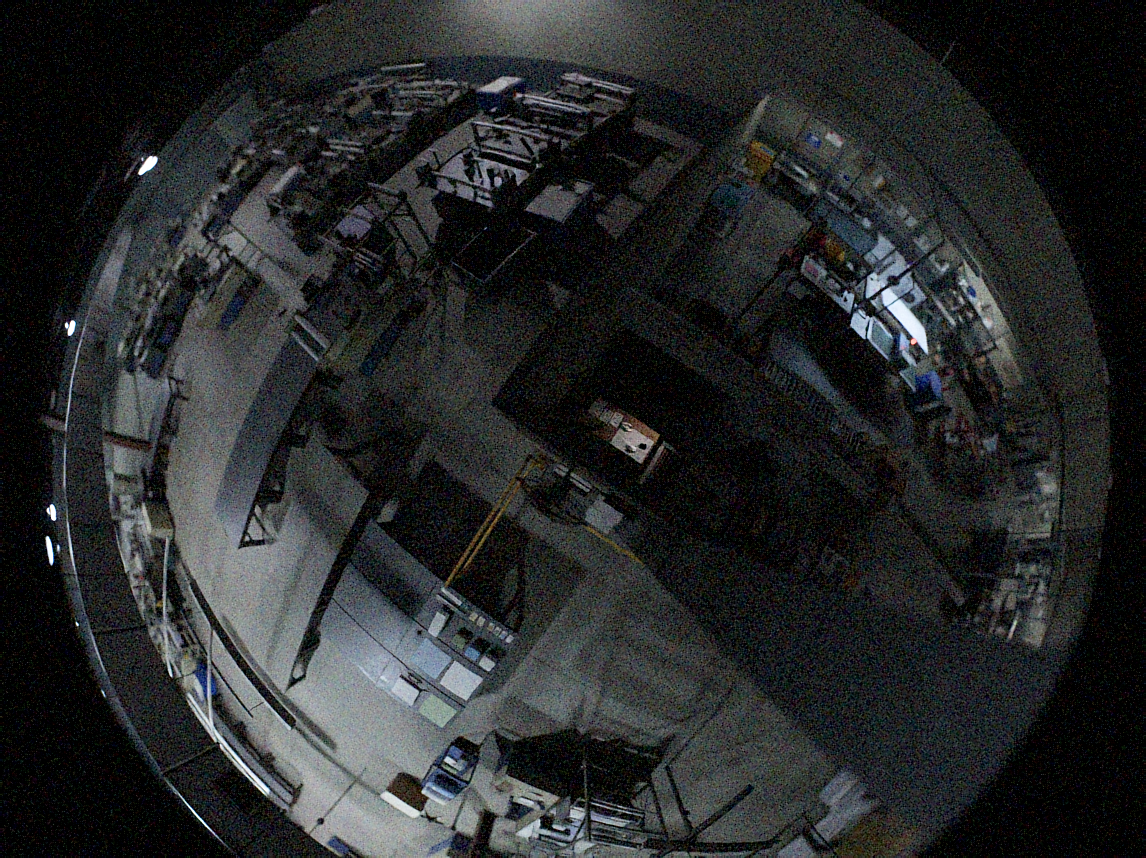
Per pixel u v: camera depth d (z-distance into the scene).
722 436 4.720
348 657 3.383
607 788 3.130
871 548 4.381
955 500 4.477
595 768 3.755
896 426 4.771
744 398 2.050
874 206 4.257
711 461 3.437
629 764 3.710
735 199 4.495
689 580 1.593
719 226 5.202
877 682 0.360
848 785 2.671
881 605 0.490
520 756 3.519
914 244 4.100
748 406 2.057
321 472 3.843
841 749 0.308
